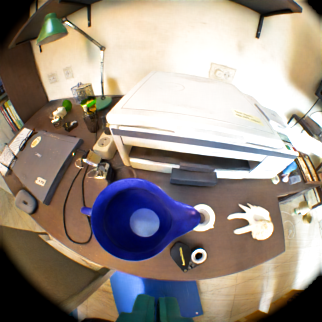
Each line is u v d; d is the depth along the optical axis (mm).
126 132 171
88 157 211
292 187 435
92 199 199
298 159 602
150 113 158
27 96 333
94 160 223
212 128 151
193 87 255
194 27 292
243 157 189
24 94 302
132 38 339
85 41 313
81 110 432
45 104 526
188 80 296
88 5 157
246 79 421
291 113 472
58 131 328
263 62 330
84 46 333
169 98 197
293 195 564
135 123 156
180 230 94
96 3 168
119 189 132
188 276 115
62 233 126
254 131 157
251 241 154
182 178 216
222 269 120
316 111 350
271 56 292
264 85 413
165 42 355
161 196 126
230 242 160
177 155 236
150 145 190
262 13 146
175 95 209
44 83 446
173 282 424
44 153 225
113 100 498
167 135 168
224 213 206
